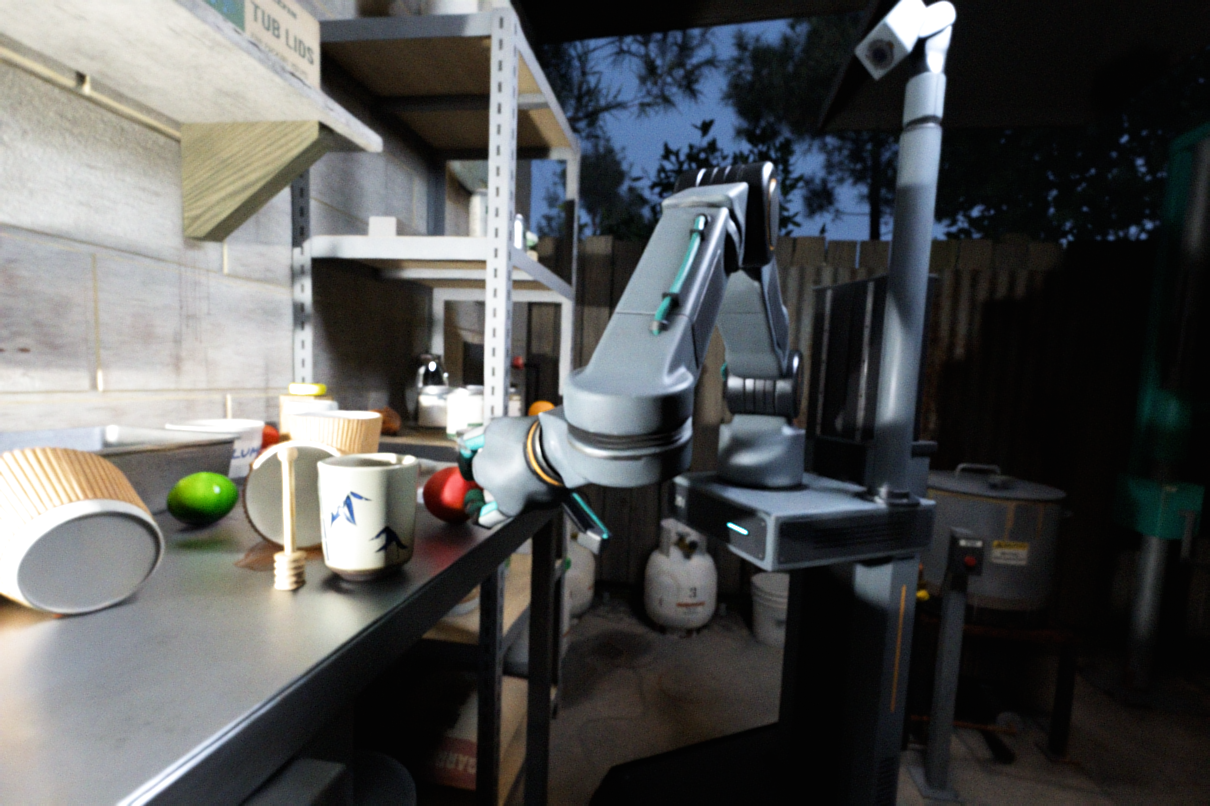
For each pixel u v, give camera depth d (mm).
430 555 489
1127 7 1670
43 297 668
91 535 343
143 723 247
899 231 761
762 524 702
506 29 966
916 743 1590
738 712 1707
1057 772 1499
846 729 942
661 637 2182
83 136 701
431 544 520
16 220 638
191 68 669
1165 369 1852
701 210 429
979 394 2314
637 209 30723
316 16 1091
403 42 1062
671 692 1800
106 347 742
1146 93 5827
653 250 409
